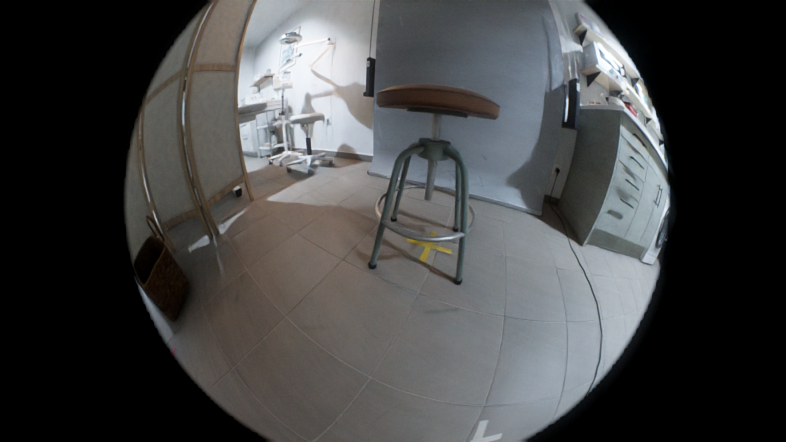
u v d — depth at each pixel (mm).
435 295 483
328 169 1503
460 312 421
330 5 995
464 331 363
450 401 178
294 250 611
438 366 277
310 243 660
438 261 615
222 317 252
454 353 306
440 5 606
